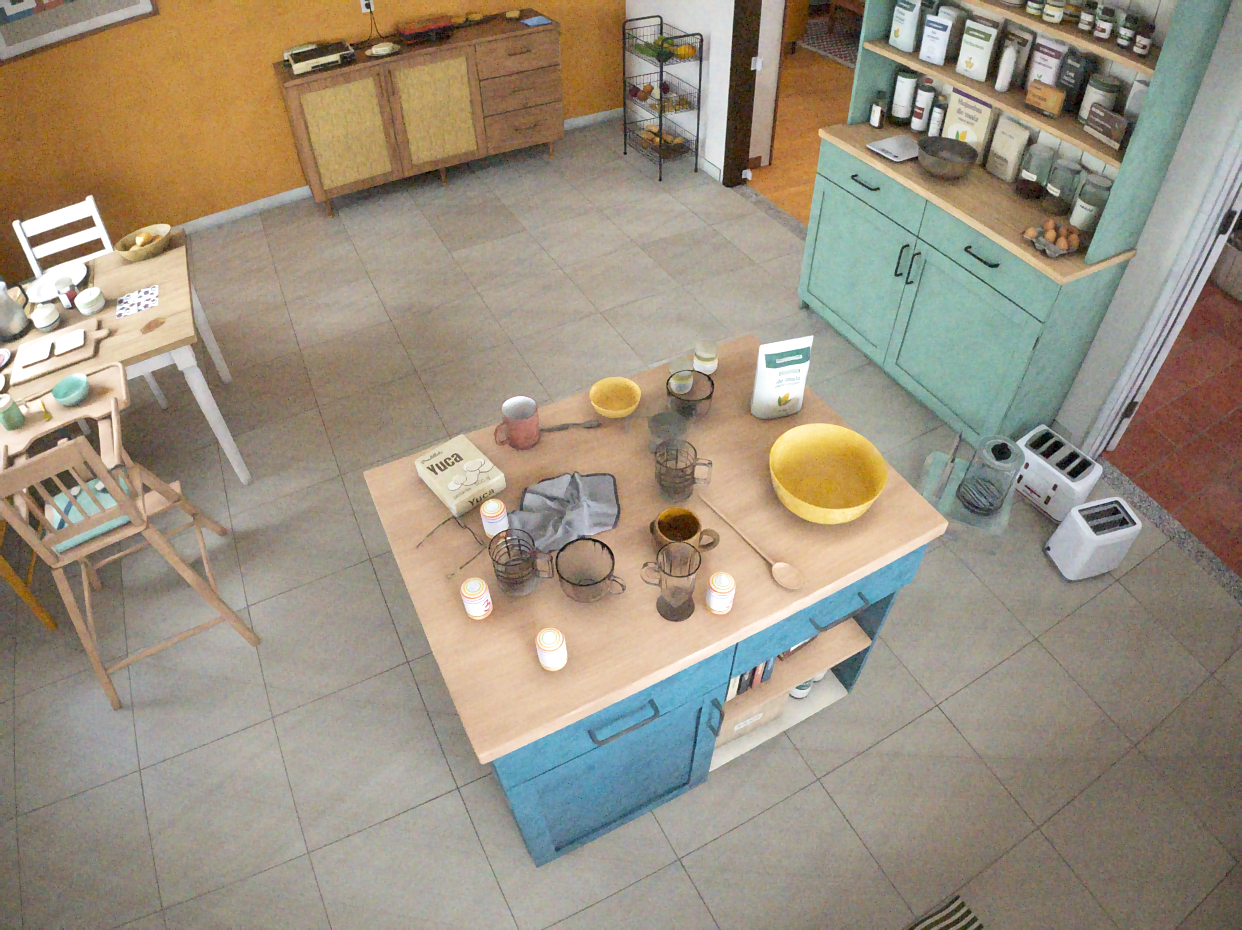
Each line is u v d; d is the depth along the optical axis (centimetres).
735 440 169.9
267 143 423.3
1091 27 196.0
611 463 166.0
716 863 188.5
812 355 332.4
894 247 282.2
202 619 243.3
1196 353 332.2
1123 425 275.9
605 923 178.5
